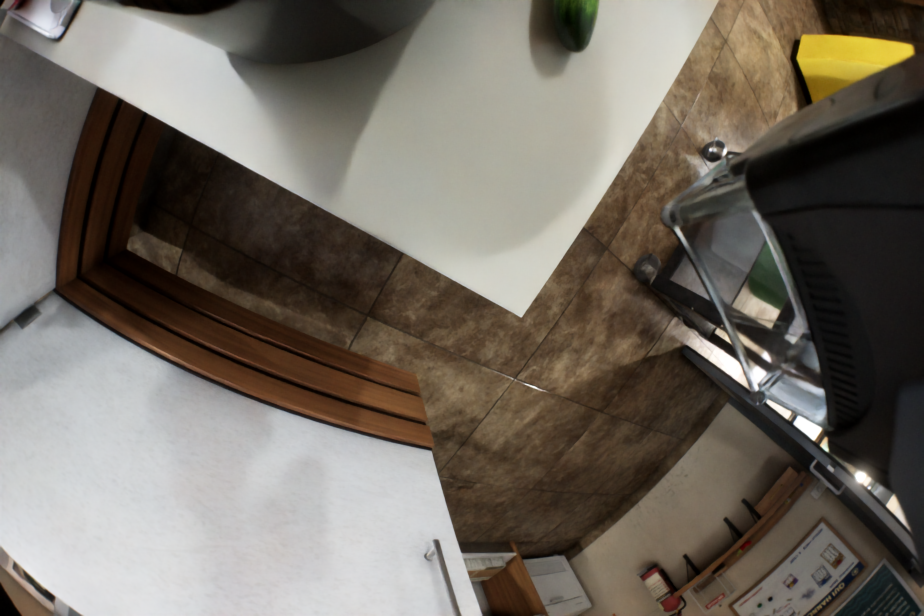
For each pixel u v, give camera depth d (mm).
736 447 1739
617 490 2087
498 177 204
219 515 305
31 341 197
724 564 1203
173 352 465
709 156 1115
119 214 470
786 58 1101
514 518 1786
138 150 442
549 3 164
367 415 685
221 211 750
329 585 315
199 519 277
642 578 1624
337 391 698
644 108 213
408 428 724
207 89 127
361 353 1054
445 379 1195
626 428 1730
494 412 1336
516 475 1579
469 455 1404
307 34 91
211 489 331
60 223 270
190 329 545
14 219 134
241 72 131
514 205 215
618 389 1543
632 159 1073
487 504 1625
